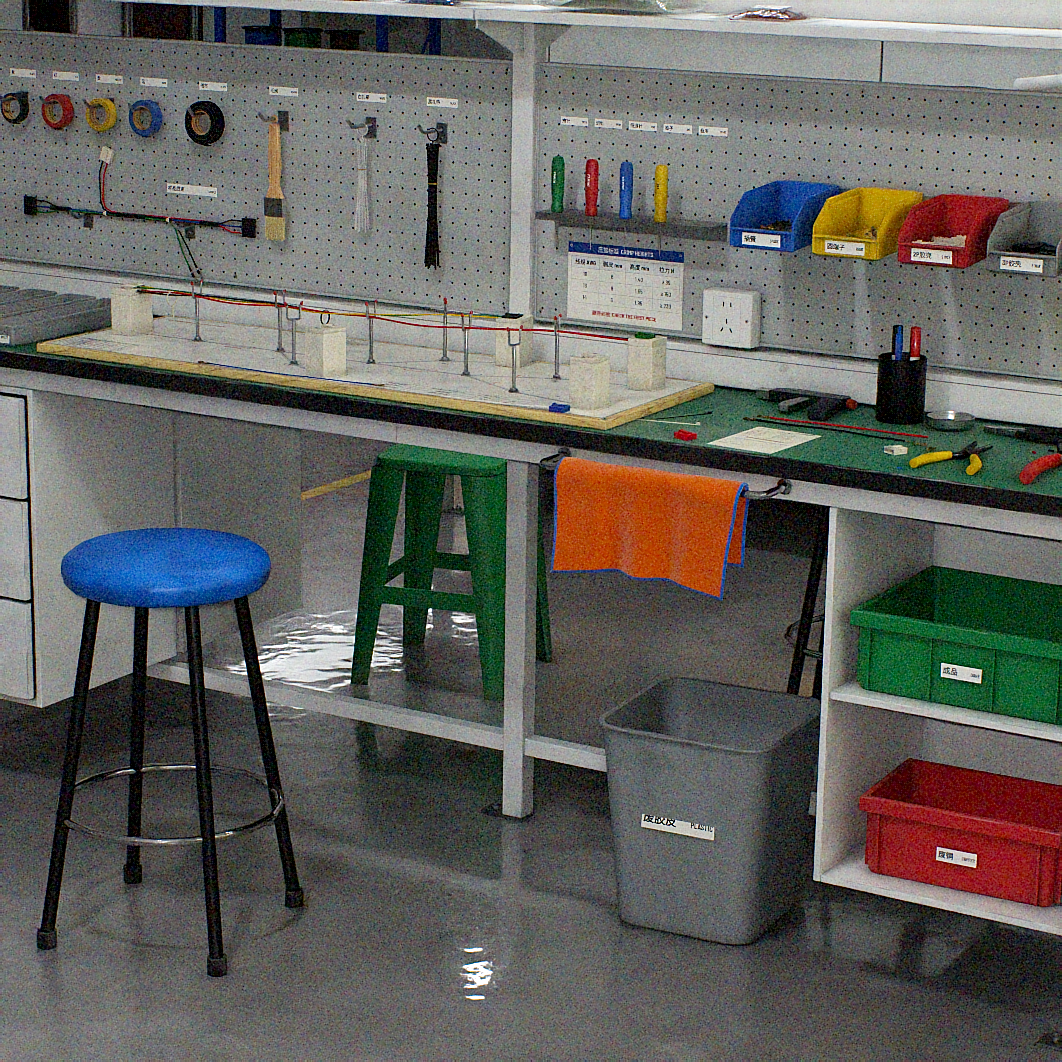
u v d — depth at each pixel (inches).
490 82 169.40
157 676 193.80
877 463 144.90
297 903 164.17
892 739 158.51
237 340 174.99
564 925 162.26
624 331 169.30
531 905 165.27
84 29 459.02
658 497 148.36
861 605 149.11
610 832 177.88
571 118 166.90
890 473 142.85
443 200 173.04
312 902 165.19
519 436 154.46
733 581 240.30
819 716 162.46
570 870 171.09
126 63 184.07
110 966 155.23
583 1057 144.44
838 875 151.62
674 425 153.80
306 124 177.36
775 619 228.48
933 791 156.59
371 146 175.06
